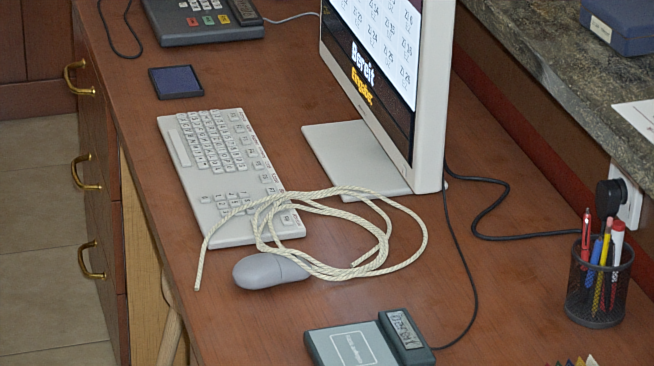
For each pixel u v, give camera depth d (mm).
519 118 2262
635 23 1757
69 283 3192
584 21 1840
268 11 2725
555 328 1832
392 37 1975
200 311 1843
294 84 2446
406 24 1910
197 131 2238
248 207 2037
